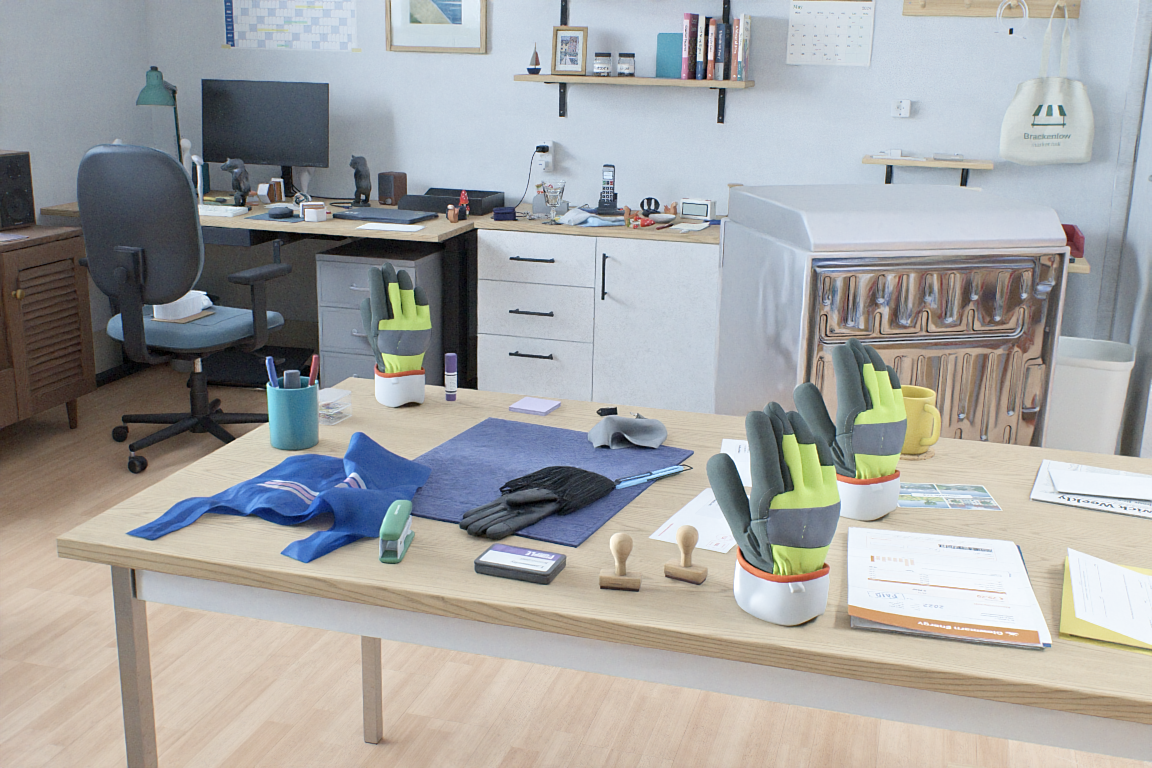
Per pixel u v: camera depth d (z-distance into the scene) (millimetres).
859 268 3143
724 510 1449
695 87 4686
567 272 4419
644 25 4681
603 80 4539
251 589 1615
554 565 1529
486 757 2481
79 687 2708
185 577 1640
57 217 4839
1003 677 1315
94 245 3910
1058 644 1391
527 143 4921
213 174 5341
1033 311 3302
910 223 3178
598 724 2609
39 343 4141
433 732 2565
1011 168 4449
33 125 4664
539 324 4498
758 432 1382
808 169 4646
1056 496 1835
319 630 2991
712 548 1629
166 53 5260
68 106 4840
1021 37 4274
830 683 1423
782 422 1393
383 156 5104
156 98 4687
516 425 2115
